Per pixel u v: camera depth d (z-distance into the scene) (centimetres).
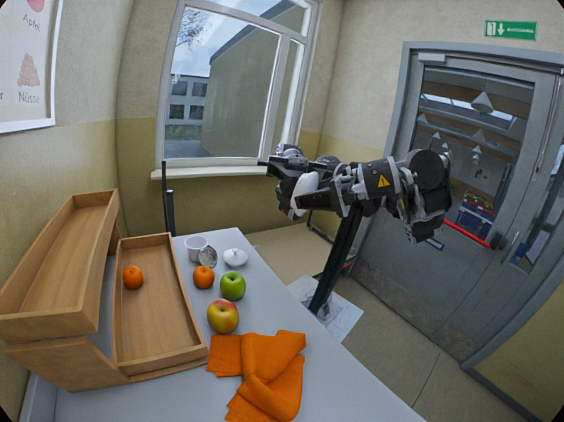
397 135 135.4
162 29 79.2
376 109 142.6
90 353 12.9
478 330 80.8
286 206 66.8
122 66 77.3
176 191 140.7
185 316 35.3
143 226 133.7
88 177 53.5
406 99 122.2
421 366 92.4
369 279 172.5
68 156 35.8
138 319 30.3
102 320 27.1
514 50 41.7
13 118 11.9
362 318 141.2
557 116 34.7
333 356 33.7
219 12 96.5
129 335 26.1
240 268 56.5
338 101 173.7
